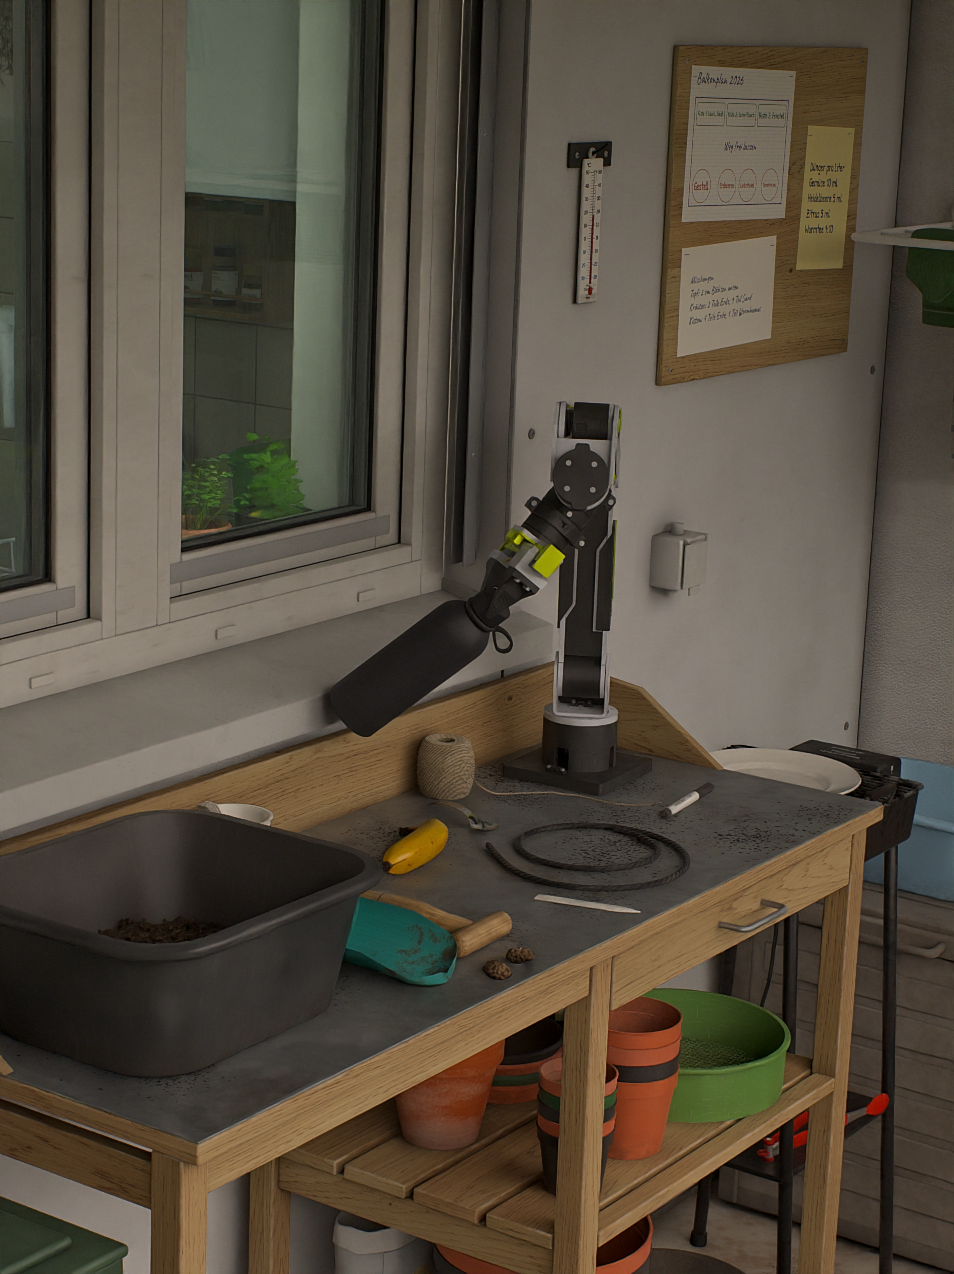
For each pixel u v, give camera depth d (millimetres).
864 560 4315
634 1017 3155
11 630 2878
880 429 4288
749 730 4078
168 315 2968
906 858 3942
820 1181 3400
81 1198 2937
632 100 3506
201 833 2684
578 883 2952
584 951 2743
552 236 3401
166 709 2935
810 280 3979
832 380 4116
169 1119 2296
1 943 2415
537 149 3341
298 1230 3295
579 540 2997
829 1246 3429
